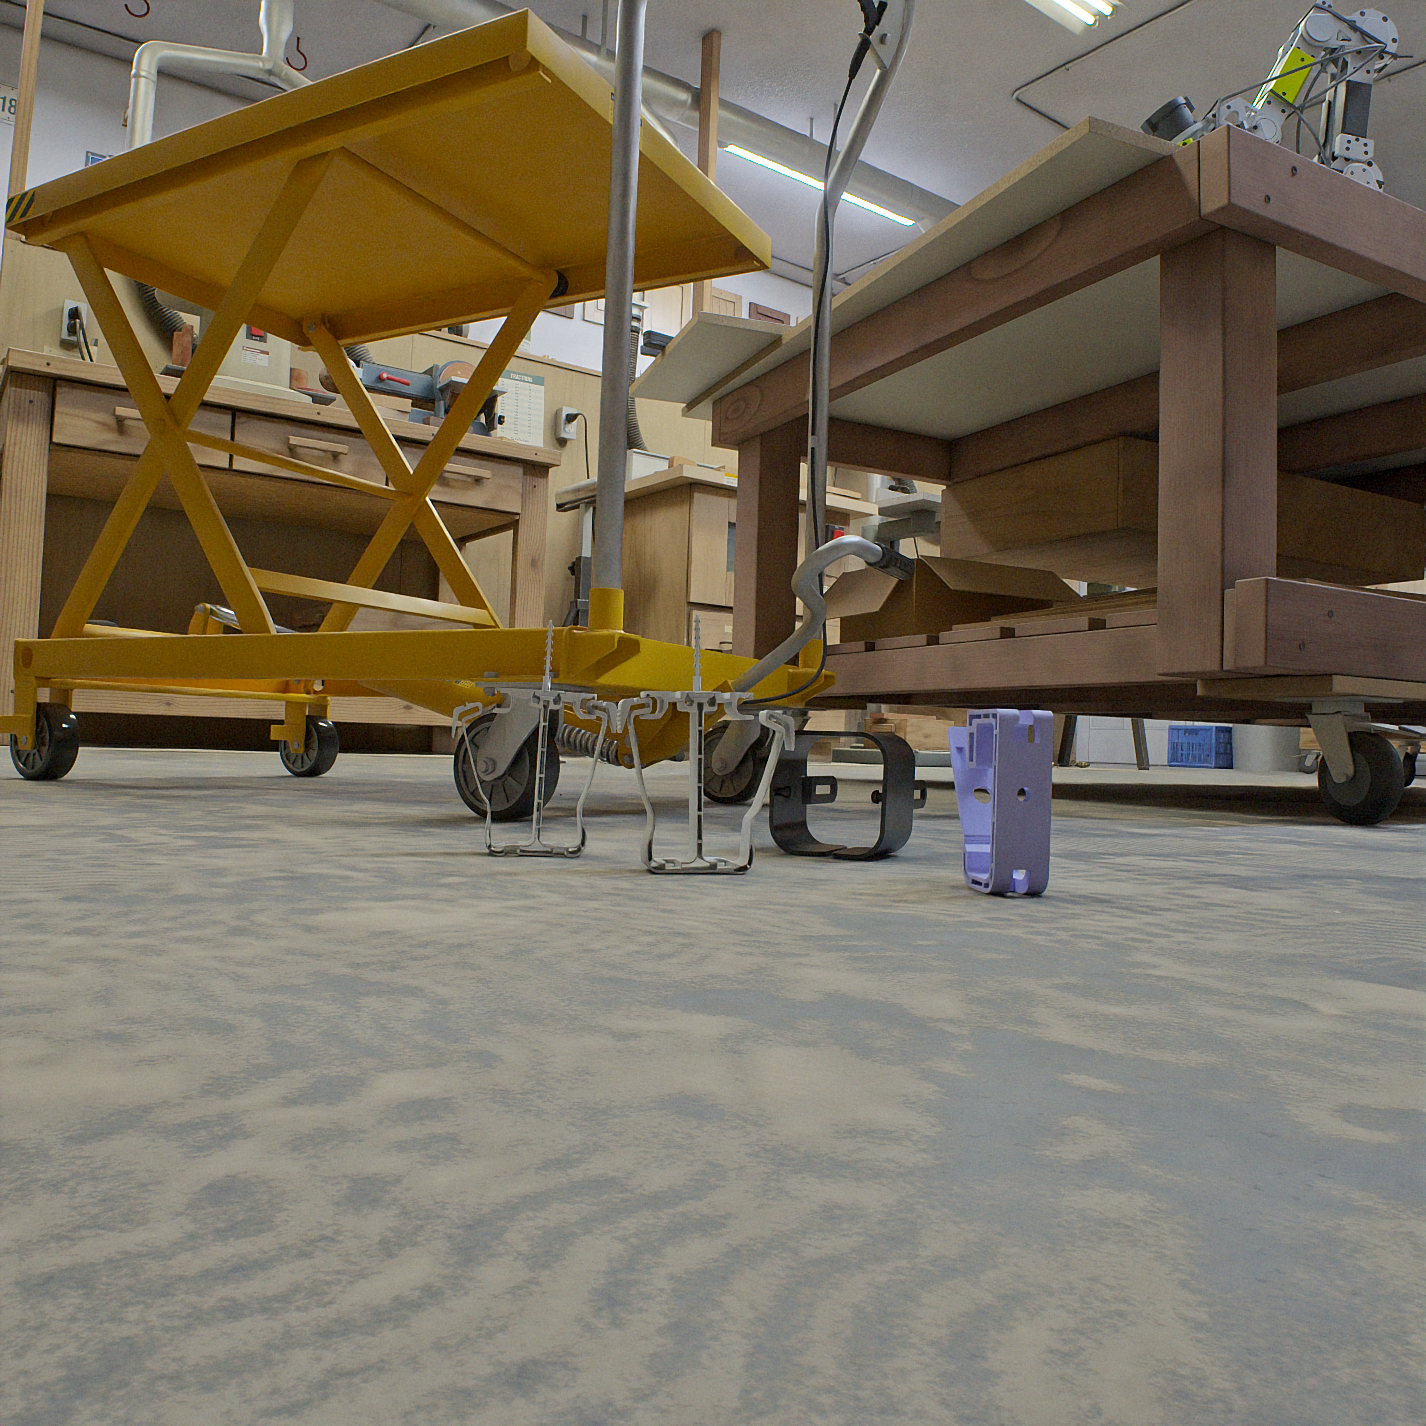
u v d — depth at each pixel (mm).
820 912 449
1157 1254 147
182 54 3115
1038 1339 125
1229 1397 113
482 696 1116
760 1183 169
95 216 1151
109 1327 119
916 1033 263
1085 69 4446
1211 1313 131
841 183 1189
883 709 4787
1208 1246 150
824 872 591
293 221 1047
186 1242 141
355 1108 196
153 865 514
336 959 323
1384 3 3902
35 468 2438
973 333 1527
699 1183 169
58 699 1200
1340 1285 138
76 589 1173
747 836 576
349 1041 238
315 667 966
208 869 508
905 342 1623
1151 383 1906
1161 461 1246
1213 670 1174
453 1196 160
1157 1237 153
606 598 828
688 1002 287
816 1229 153
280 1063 220
